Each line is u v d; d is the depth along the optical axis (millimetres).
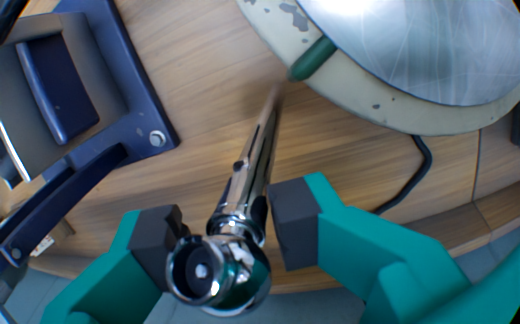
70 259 470
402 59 57
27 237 127
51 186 253
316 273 247
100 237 391
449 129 71
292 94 206
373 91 70
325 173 238
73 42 167
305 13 59
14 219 190
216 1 176
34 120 128
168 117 239
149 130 235
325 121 212
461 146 190
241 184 65
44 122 136
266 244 306
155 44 203
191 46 199
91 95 184
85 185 194
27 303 404
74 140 160
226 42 193
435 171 211
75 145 161
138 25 195
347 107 78
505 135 166
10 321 334
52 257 512
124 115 220
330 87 74
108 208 338
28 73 116
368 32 56
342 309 229
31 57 114
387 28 53
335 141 219
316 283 239
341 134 215
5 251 105
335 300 243
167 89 224
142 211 59
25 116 121
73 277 413
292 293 276
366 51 59
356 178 234
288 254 52
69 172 285
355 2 52
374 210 249
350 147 219
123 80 212
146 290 50
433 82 58
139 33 199
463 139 186
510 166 179
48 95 128
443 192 220
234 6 176
